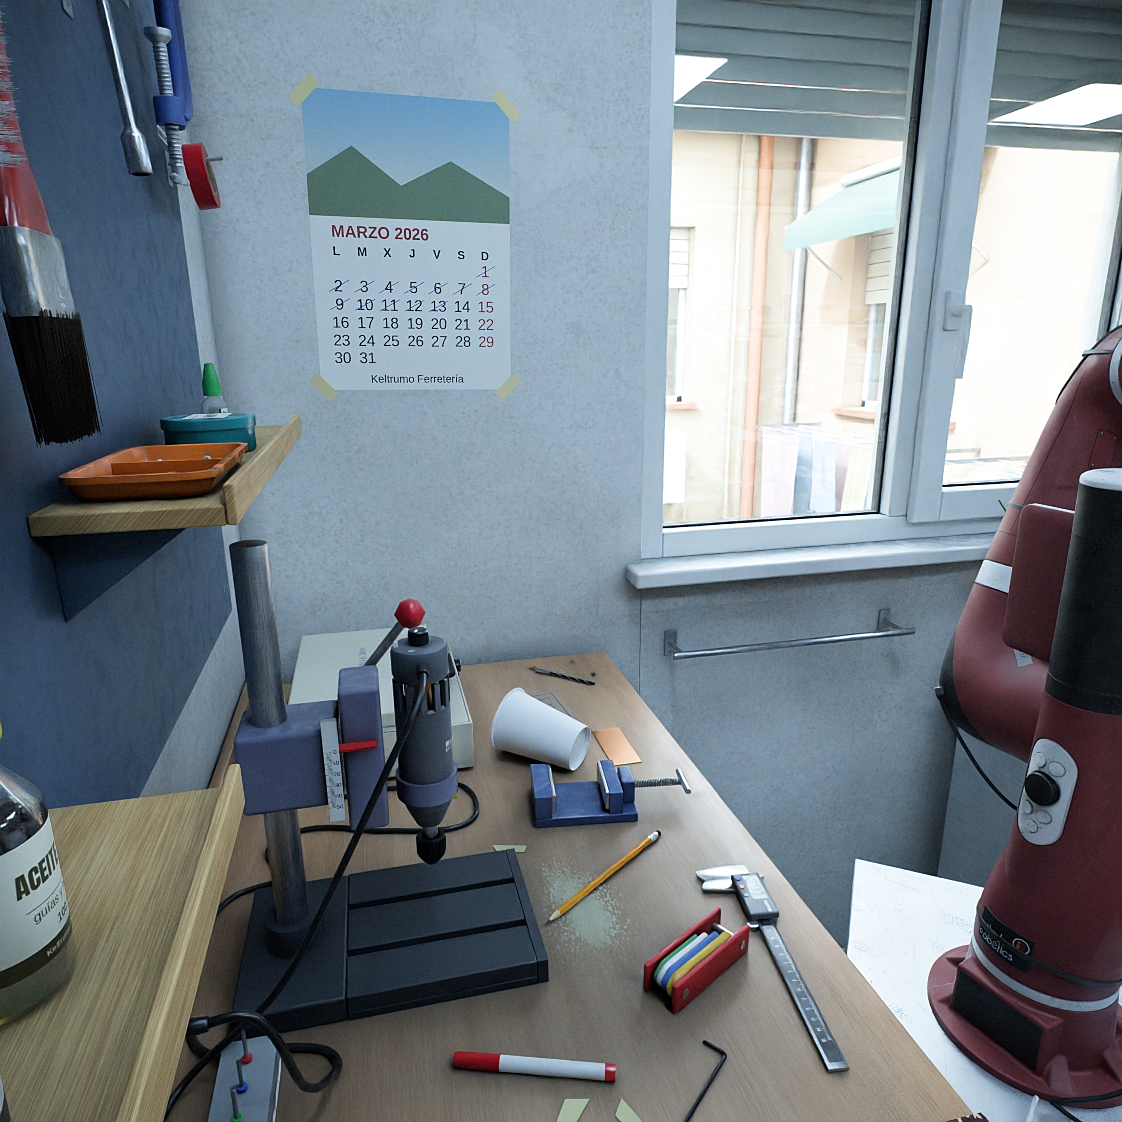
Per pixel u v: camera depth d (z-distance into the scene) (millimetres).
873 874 1100
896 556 1469
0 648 377
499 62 1151
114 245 605
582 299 1269
